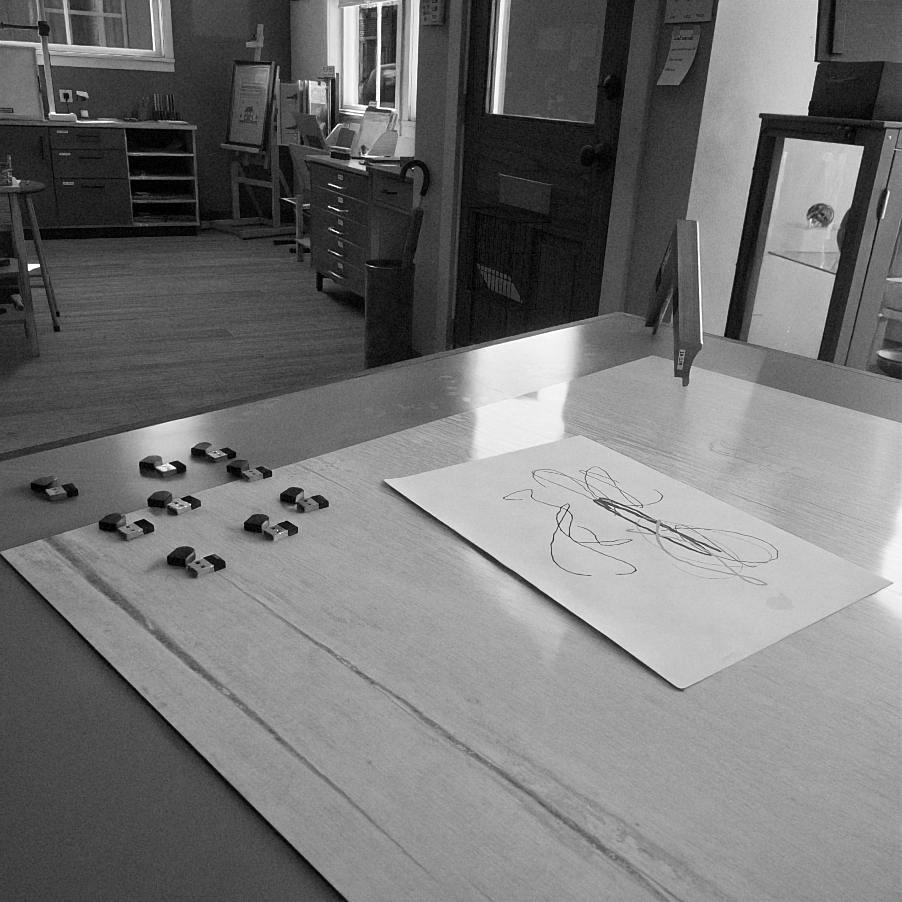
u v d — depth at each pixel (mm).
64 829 355
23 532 579
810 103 1883
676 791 390
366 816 367
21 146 5911
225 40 6803
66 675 445
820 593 554
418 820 367
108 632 478
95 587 519
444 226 3314
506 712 433
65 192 6135
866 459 772
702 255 2276
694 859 355
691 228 979
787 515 658
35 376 3488
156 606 504
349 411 823
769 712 444
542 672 465
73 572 533
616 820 372
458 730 419
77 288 4915
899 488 716
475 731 419
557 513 640
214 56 6808
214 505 626
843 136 1703
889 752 420
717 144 2168
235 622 493
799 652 494
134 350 3880
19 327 4127
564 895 336
